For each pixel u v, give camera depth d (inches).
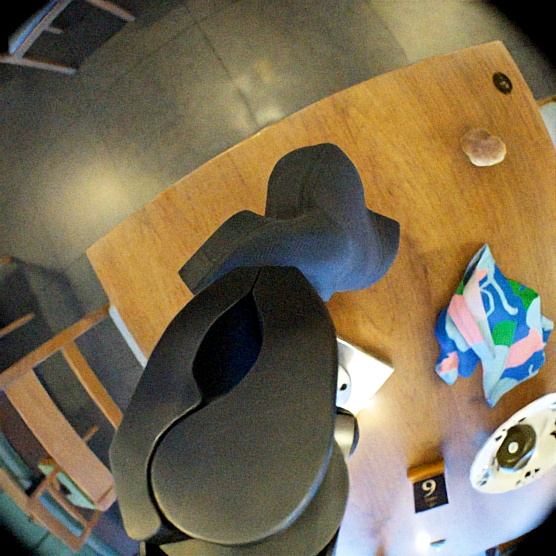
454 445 17.28
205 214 16.13
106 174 48.46
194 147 44.11
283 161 8.99
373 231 11.34
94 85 43.60
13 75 45.71
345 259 7.03
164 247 17.22
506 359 13.79
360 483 19.86
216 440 3.20
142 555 2.71
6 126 50.27
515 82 10.16
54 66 37.33
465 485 18.26
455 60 10.80
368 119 13.00
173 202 16.29
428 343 15.65
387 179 13.71
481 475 15.31
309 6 33.35
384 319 15.80
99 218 51.35
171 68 40.56
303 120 13.67
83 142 47.50
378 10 31.39
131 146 45.99
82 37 40.52
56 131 47.95
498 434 14.06
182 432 3.29
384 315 15.74
